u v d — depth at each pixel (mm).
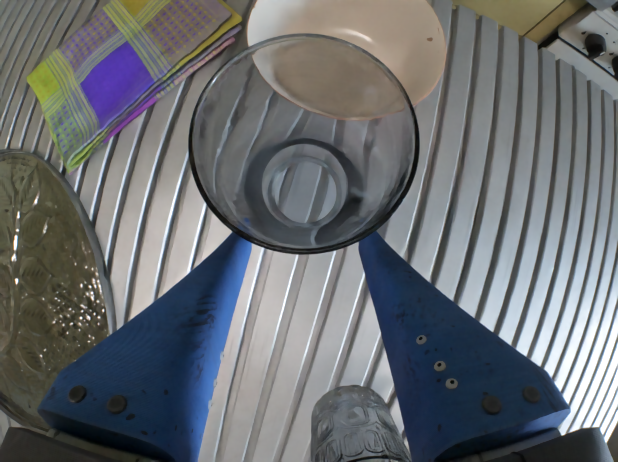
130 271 262
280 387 265
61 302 258
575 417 278
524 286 271
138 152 272
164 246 264
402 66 234
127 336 65
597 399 277
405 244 267
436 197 267
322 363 266
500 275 270
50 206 256
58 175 248
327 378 266
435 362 62
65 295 258
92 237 251
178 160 261
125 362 57
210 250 263
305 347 265
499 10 361
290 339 265
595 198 273
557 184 271
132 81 247
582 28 293
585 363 280
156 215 261
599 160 273
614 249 274
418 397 61
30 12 252
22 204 255
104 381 51
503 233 270
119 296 261
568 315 273
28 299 256
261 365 265
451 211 276
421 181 267
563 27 321
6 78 254
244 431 265
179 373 59
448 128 267
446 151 267
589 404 276
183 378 59
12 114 254
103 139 250
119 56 246
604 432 283
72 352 258
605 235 274
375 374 268
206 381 72
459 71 267
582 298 274
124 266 261
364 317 266
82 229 258
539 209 270
